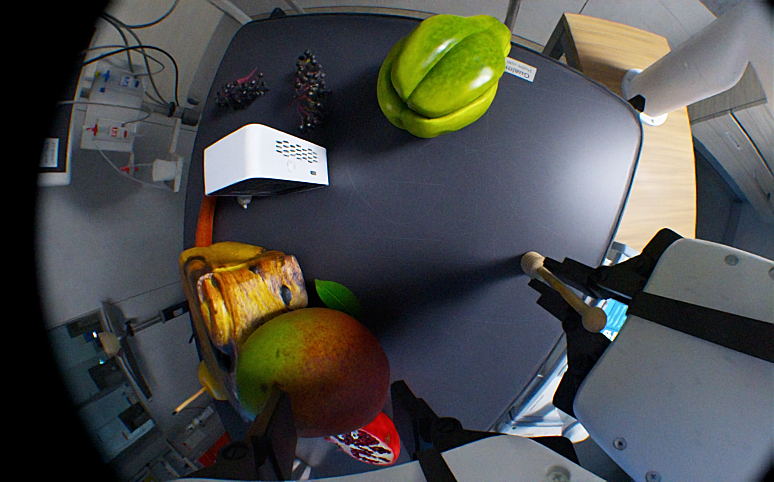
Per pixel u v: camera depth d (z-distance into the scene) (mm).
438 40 90
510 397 212
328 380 103
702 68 121
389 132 178
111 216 527
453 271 192
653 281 68
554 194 173
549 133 165
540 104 162
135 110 183
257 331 105
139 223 762
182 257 126
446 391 215
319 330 122
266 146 108
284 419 61
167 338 1076
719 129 322
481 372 207
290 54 172
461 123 128
